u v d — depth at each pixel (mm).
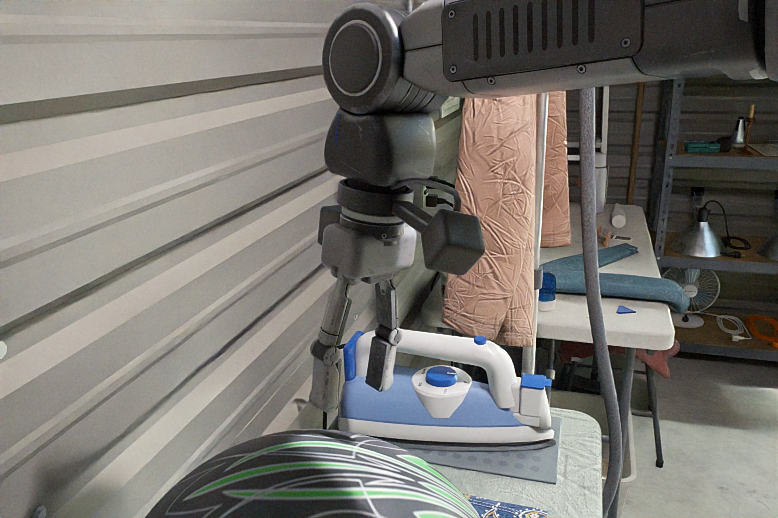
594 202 1152
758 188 2865
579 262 1855
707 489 2046
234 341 825
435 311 1603
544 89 307
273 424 945
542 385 831
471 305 996
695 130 2848
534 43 280
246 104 809
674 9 241
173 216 652
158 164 623
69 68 508
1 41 447
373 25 333
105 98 559
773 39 221
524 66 285
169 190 639
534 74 284
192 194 681
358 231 376
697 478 2097
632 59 255
